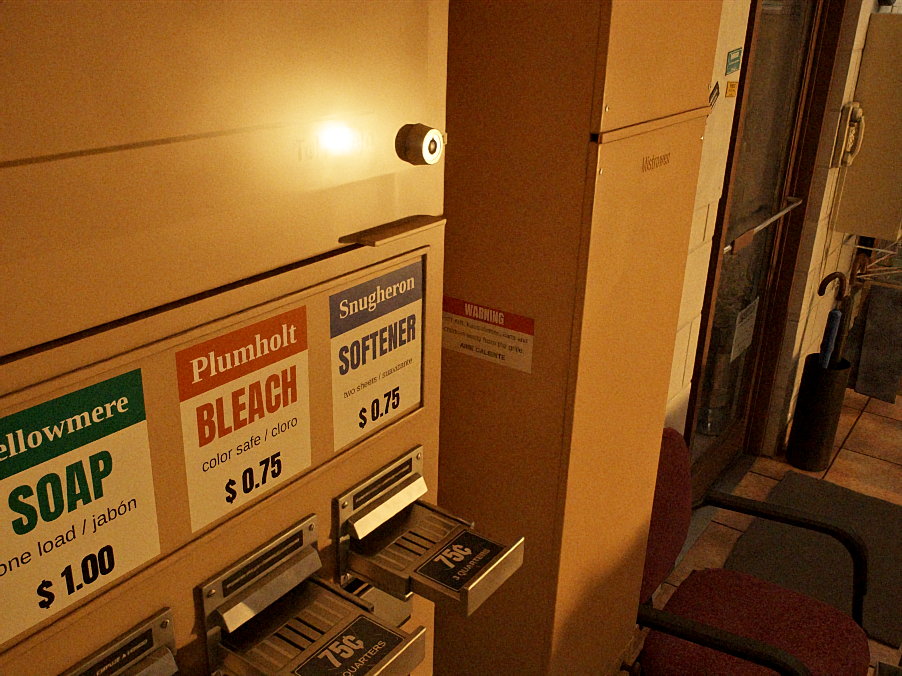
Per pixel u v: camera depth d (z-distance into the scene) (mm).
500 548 642
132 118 406
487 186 1062
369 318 594
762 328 3410
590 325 1066
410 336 641
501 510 1211
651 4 984
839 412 3449
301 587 595
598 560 1311
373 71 536
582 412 1114
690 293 2178
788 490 3382
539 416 1123
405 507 689
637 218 1106
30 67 361
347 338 580
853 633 1970
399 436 663
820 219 3267
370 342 602
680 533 2069
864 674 1874
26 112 364
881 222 3272
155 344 447
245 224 481
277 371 531
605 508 1279
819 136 3113
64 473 423
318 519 604
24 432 400
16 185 368
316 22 487
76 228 396
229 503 525
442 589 597
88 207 399
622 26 937
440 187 627
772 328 3424
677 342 2185
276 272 516
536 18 958
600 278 1056
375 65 536
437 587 599
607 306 1096
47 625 438
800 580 2864
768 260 3288
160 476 475
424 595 607
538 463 1147
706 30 1143
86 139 390
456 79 1042
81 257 403
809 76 3058
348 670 524
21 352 397
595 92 944
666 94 1084
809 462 3516
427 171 609
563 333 1063
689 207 1259
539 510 1171
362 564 627
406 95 568
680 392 2317
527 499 1177
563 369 1079
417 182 602
